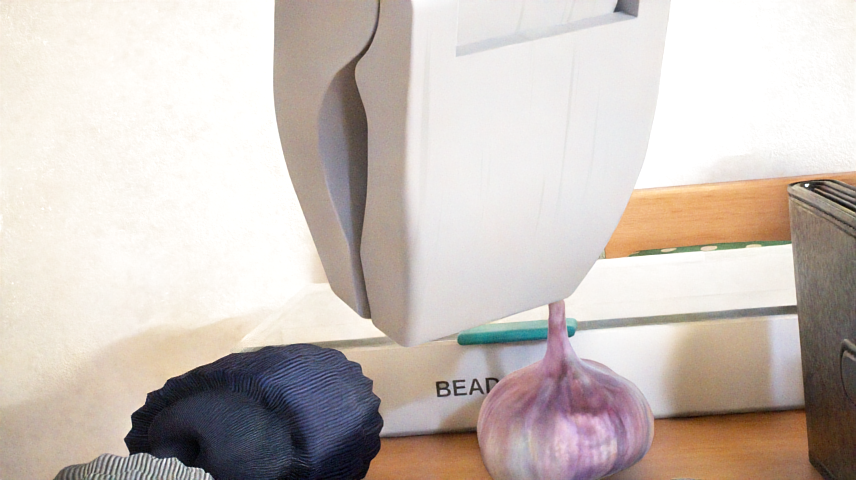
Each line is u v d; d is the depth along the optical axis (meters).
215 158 1.081
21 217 1.110
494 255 0.476
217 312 1.095
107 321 1.110
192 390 0.593
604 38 0.464
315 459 0.581
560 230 0.486
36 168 1.103
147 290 1.102
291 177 0.498
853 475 0.544
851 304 0.523
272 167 1.075
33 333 1.120
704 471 0.611
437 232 0.457
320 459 0.583
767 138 1.019
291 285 1.084
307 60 0.470
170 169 1.087
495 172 0.460
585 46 0.461
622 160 0.486
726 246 0.963
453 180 0.453
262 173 1.077
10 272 1.117
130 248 1.100
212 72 1.073
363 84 0.450
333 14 0.454
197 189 1.086
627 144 0.485
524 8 0.450
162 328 1.104
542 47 0.453
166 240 1.095
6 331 1.123
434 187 0.450
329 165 0.480
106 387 1.116
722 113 1.021
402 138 0.441
